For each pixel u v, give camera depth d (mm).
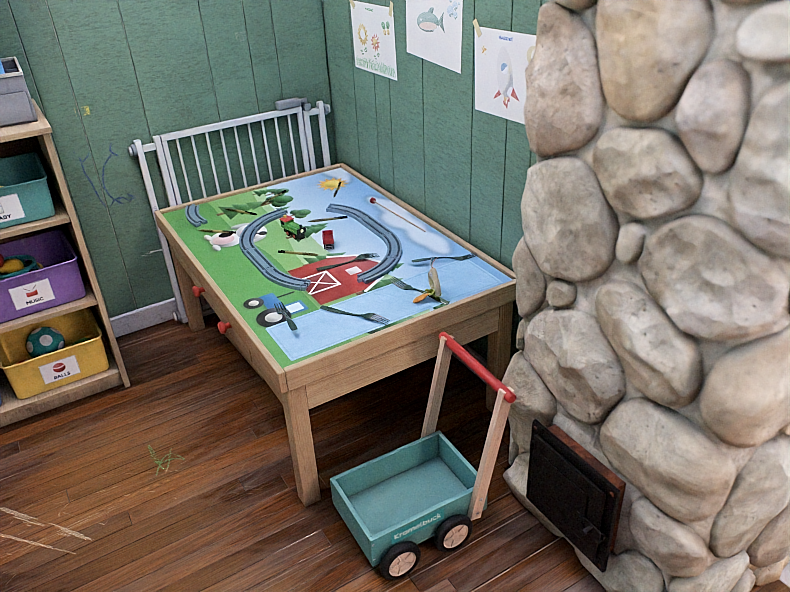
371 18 2237
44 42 2106
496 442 1666
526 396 1656
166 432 2185
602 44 1153
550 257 1417
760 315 1078
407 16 2056
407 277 1989
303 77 2584
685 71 1037
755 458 1284
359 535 1699
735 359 1128
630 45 1082
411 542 1677
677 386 1217
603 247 1290
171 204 2490
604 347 1382
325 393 1756
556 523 1642
